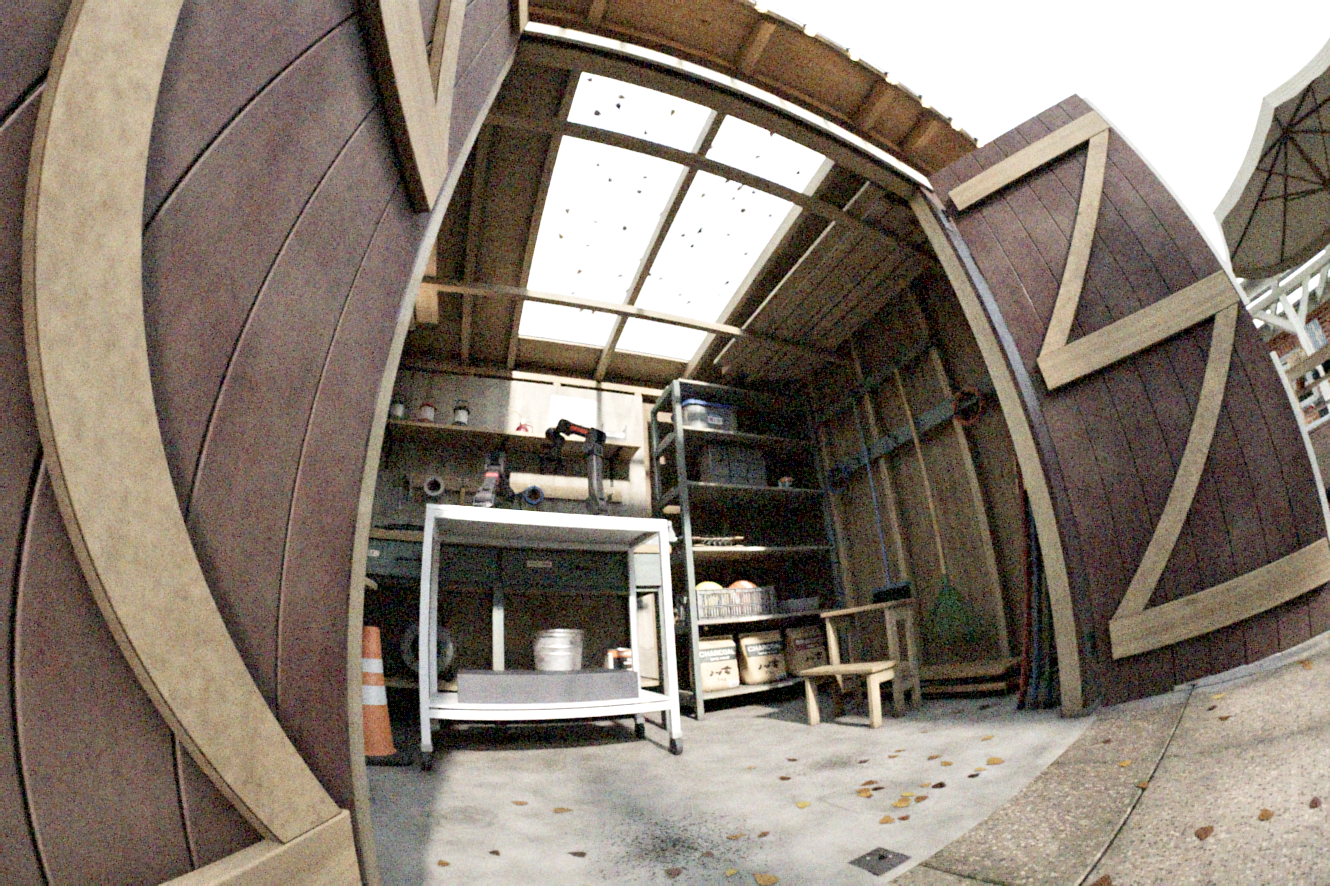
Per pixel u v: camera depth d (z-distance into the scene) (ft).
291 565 0.968
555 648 6.624
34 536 0.222
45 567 0.237
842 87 4.956
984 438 6.416
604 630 8.243
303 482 1.056
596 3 3.638
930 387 7.538
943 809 2.148
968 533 6.547
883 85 4.722
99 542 0.333
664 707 4.951
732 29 4.251
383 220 1.427
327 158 0.968
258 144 0.658
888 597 7.423
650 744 5.389
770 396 10.108
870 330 9.056
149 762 0.346
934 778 2.724
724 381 10.891
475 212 6.064
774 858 2.031
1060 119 3.443
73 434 0.289
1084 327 3.380
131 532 0.407
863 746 4.096
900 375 8.241
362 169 1.189
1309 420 6.736
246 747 0.584
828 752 4.133
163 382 0.527
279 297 0.891
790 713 6.655
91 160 0.213
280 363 0.930
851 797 2.781
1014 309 4.025
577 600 8.276
